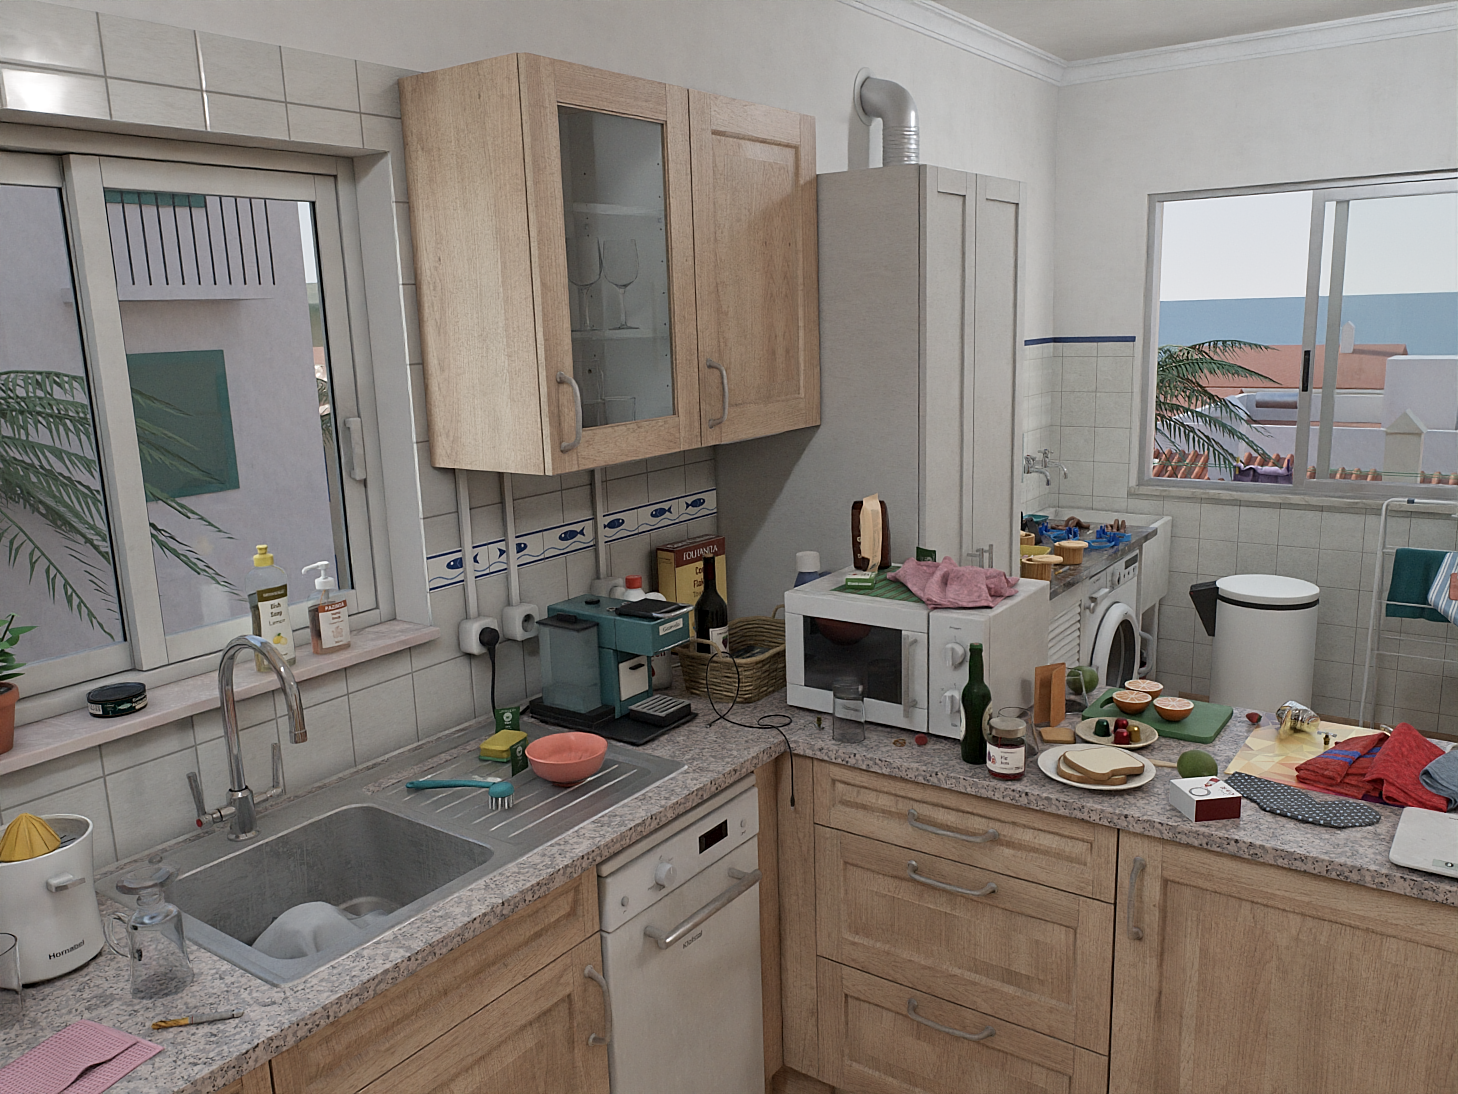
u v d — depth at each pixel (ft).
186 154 6.254
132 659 6.396
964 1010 7.060
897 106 11.118
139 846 6.032
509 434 6.891
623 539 8.991
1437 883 5.326
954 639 7.036
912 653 7.228
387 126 6.868
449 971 5.400
